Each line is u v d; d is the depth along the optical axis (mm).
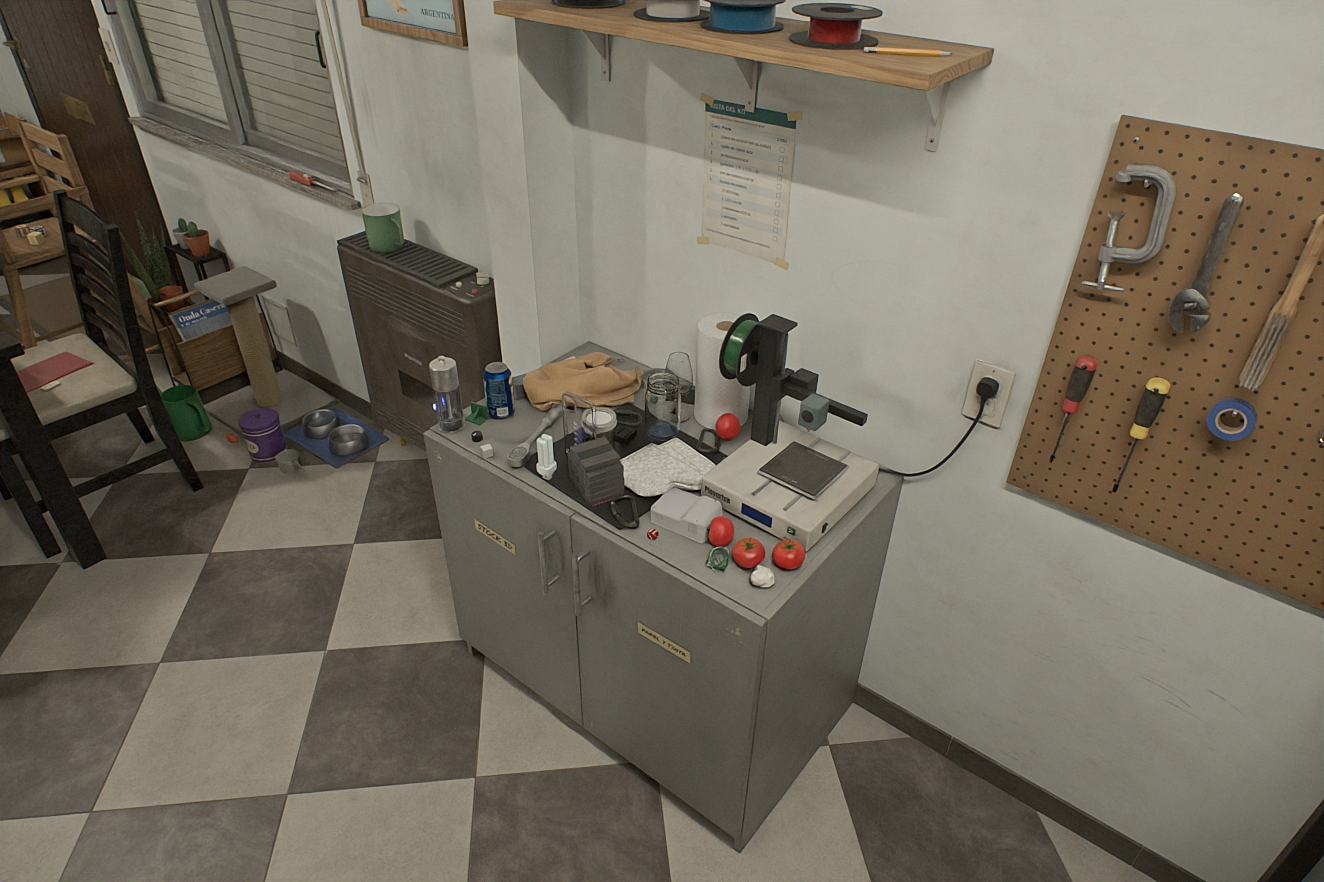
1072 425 1505
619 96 1835
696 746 1771
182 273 3815
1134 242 1312
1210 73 1176
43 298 4048
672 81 1733
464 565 2077
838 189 1608
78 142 3895
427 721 2172
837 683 2025
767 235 1754
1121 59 1234
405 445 3137
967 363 1602
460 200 2337
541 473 1750
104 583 2548
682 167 1814
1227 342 1293
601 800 2002
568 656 1949
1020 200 1410
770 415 1731
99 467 3005
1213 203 1224
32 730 2134
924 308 1607
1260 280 1230
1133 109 1252
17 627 2405
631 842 1920
